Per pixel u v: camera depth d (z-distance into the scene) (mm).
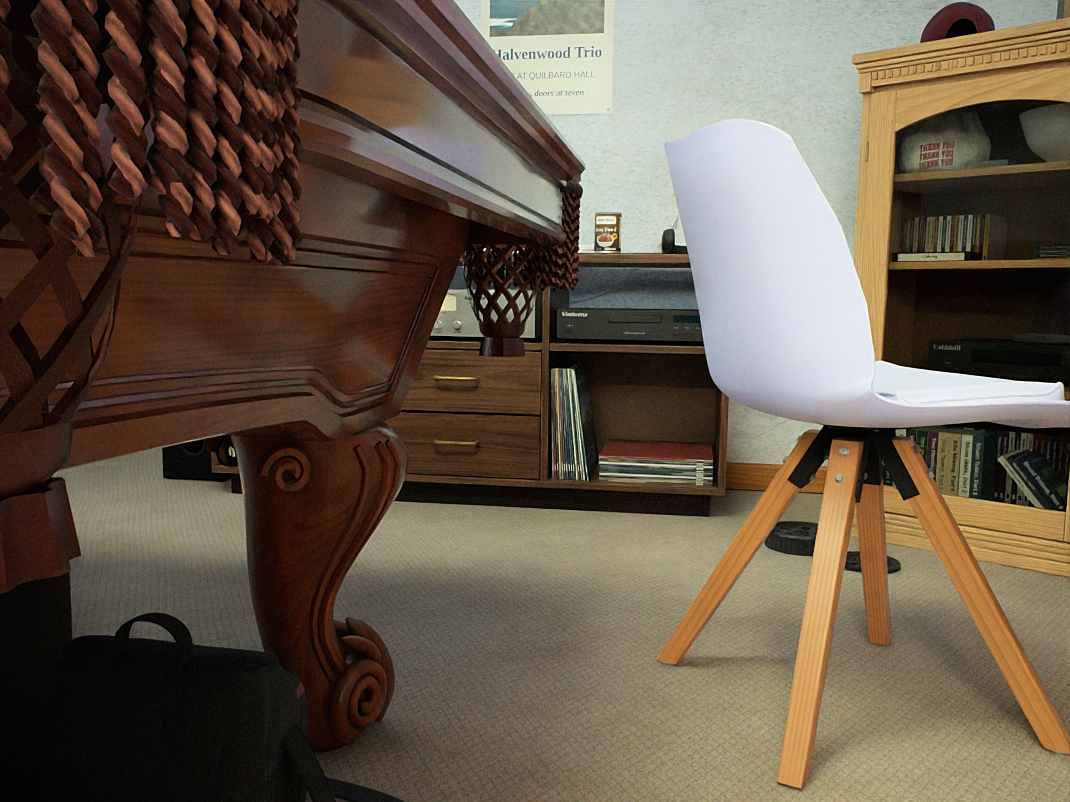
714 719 1376
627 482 2639
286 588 1199
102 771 912
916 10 2769
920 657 1625
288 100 316
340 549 1205
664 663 1581
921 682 1520
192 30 258
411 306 1243
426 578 2032
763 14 2840
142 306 630
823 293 1163
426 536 2381
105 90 356
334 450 1160
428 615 1801
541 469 2647
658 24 2893
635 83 2924
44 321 540
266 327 829
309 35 429
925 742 1316
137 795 908
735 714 1393
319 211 837
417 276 1222
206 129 262
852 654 1633
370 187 936
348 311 1017
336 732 1239
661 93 2914
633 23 2905
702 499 2622
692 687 1486
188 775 895
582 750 1278
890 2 2778
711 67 2881
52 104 226
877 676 1541
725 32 2863
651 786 1187
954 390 1200
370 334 1117
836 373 1169
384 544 2301
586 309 2597
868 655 1630
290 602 1205
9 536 304
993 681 1529
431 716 1374
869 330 1143
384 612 1815
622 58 2922
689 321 2549
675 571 2106
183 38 252
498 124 803
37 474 310
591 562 2168
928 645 1681
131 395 651
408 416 2693
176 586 1961
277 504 1175
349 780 1193
